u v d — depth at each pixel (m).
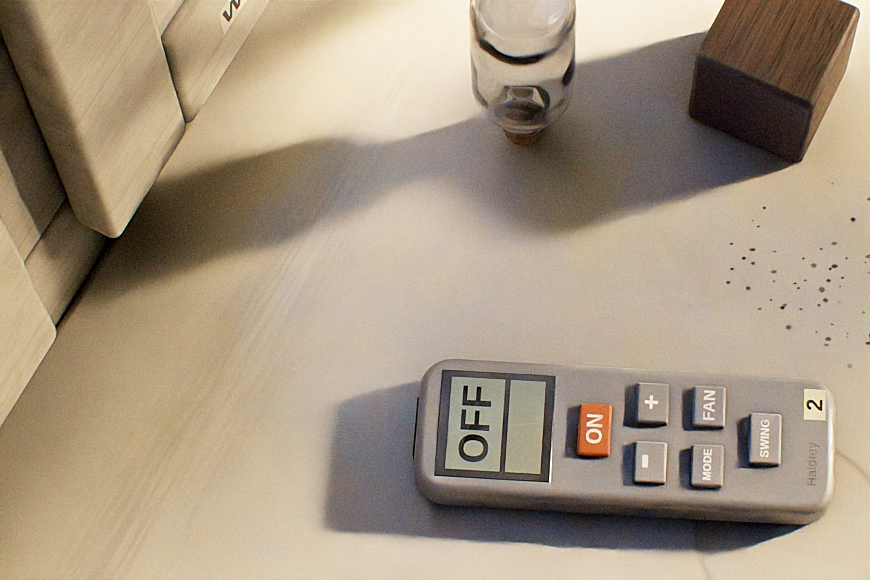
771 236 0.906
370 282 0.905
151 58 0.815
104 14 0.761
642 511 0.854
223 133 0.933
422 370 0.890
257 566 0.861
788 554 0.856
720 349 0.889
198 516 0.870
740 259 0.903
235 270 0.909
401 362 0.891
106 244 0.918
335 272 0.907
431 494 0.857
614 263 0.904
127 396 0.890
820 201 0.911
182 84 0.856
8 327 0.802
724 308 0.895
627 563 0.857
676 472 0.850
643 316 0.895
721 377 0.864
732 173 0.918
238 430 0.883
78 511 0.872
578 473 0.851
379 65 0.942
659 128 0.926
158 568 0.862
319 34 0.949
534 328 0.895
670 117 0.928
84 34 0.753
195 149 0.930
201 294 0.905
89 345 0.899
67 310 0.910
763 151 0.921
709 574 0.854
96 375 0.894
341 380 0.889
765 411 0.858
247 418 0.885
